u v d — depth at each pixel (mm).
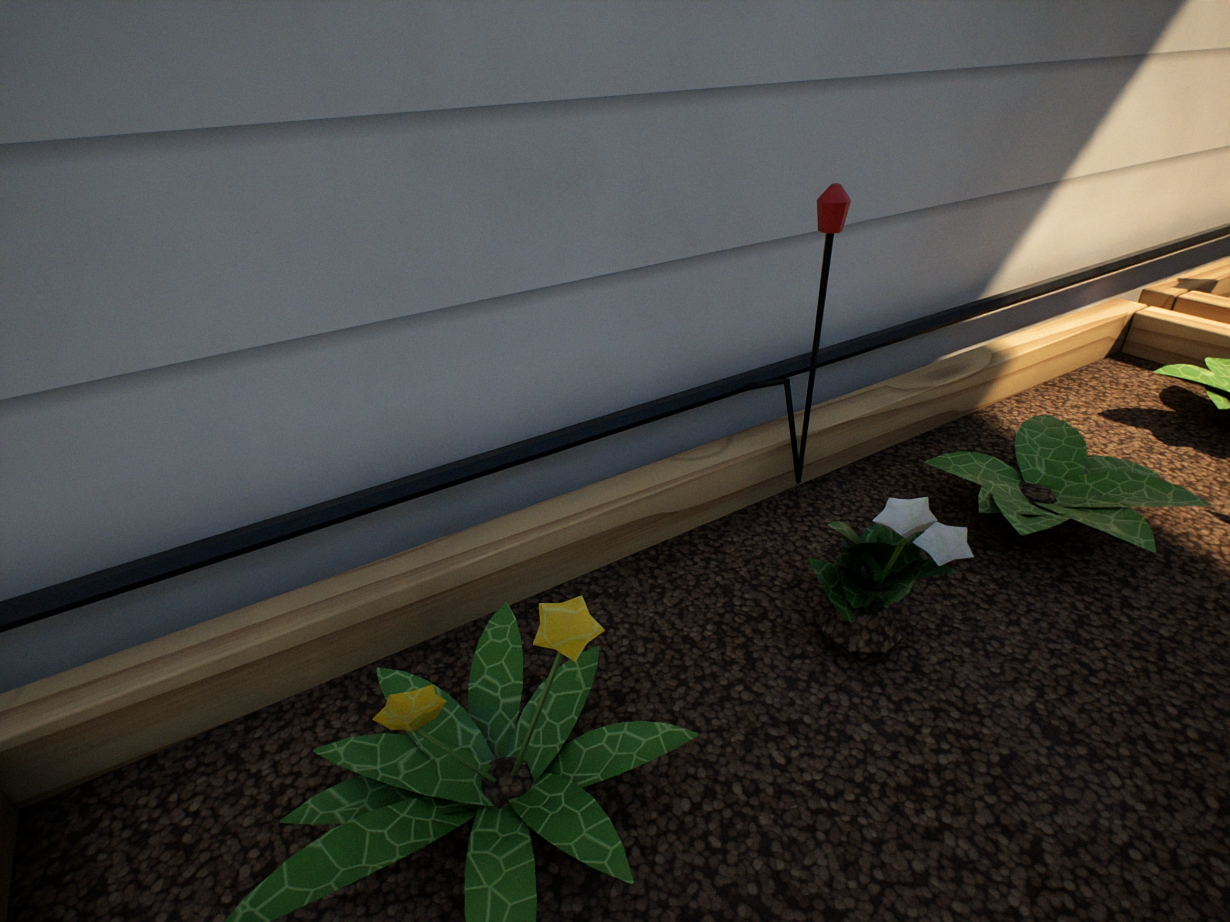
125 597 433
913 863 334
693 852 341
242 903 261
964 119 648
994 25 618
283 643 414
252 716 420
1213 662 432
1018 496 534
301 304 416
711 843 345
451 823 320
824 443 610
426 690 321
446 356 478
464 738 357
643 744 341
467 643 465
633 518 525
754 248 581
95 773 386
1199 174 929
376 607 438
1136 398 735
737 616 479
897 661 440
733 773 377
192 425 412
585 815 317
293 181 387
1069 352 777
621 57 455
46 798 377
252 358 414
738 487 574
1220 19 802
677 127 497
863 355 715
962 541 394
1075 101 724
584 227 492
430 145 417
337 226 408
